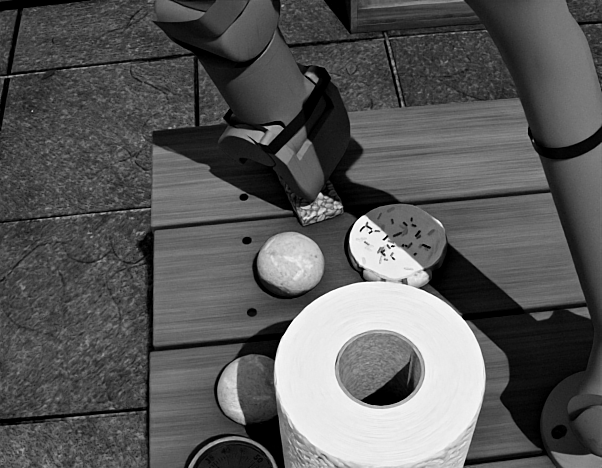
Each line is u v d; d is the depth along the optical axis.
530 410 0.711
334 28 2.179
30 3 2.298
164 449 0.703
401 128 0.910
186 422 0.717
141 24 2.220
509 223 0.830
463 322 0.504
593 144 0.482
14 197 1.881
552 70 0.455
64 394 1.587
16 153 1.961
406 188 0.860
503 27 0.441
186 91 2.060
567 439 0.674
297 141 0.734
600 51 2.100
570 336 0.752
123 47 2.168
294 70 0.691
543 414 0.698
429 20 2.151
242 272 0.807
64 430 1.544
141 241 1.795
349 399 0.477
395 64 2.093
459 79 2.051
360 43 2.141
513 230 0.824
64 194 1.881
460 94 2.021
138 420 1.552
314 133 0.749
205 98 2.043
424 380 0.482
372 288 0.521
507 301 0.777
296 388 0.482
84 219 1.836
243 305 0.785
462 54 2.104
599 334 0.582
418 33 2.158
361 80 2.060
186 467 0.693
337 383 0.483
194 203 0.859
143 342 1.650
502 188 0.856
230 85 0.663
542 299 0.776
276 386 0.483
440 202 0.857
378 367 0.534
